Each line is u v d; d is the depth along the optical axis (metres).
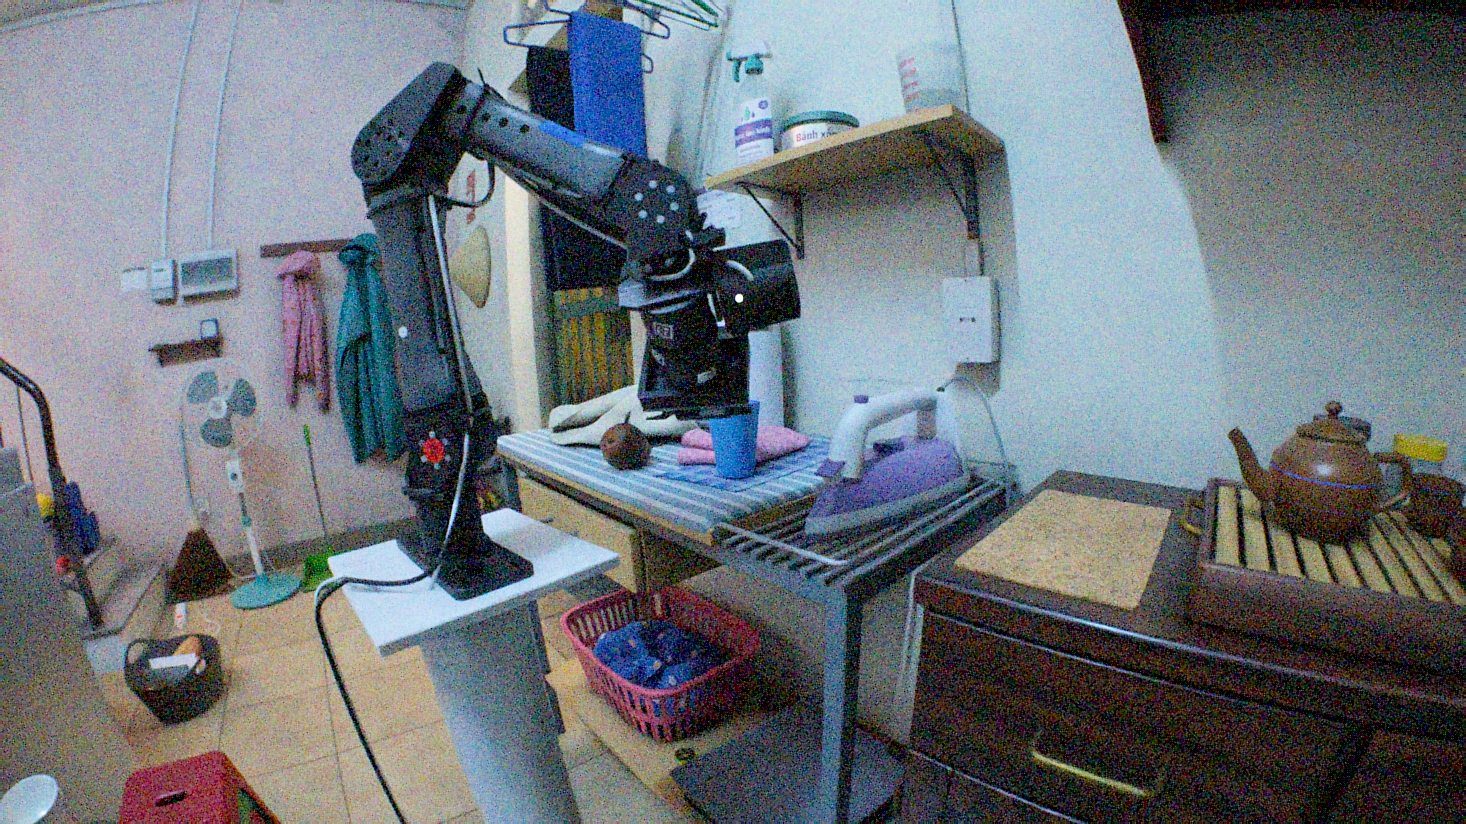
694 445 0.828
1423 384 0.305
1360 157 0.315
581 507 0.837
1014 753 0.370
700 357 0.448
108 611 1.219
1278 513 0.314
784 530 0.607
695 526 0.599
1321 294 0.397
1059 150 0.614
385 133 0.357
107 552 1.460
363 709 1.301
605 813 1.032
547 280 1.083
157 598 1.595
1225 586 0.266
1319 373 0.414
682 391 0.484
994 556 0.434
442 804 0.998
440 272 0.388
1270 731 0.216
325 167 2.194
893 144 0.677
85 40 0.971
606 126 0.934
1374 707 0.159
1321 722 0.189
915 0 0.704
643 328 1.431
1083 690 0.324
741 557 0.573
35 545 0.531
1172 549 0.399
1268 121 0.394
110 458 1.564
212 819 0.471
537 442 1.071
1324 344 0.404
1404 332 0.318
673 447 0.963
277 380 2.201
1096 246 0.609
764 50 0.839
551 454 0.949
